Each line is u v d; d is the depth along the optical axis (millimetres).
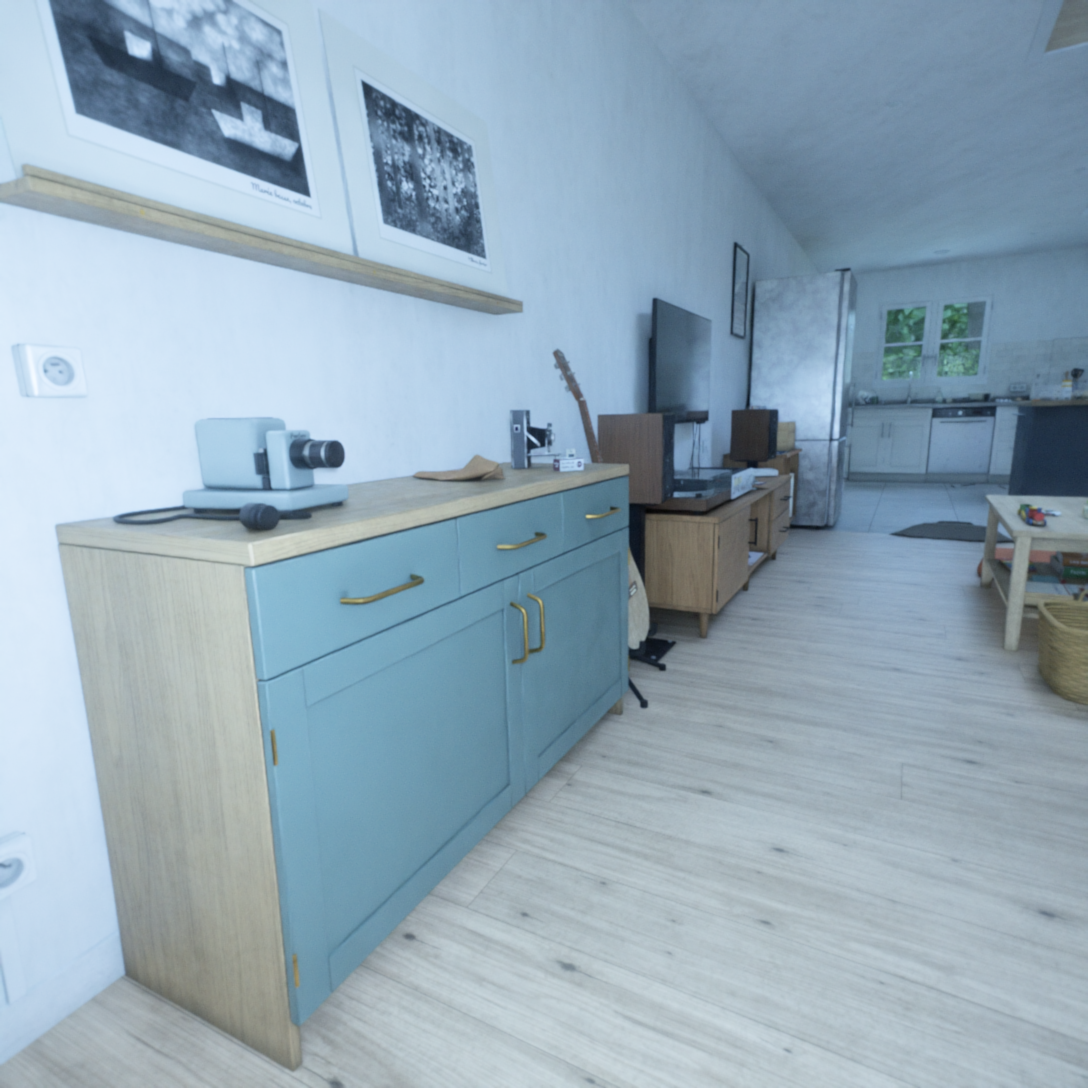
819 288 4892
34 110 951
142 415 1148
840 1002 1097
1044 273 7674
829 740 1934
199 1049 1046
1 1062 1039
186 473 1224
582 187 2523
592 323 2689
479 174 1912
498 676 1404
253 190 1251
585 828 1549
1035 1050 1021
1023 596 2553
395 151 1601
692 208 3706
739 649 2671
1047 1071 991
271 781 908
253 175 1253
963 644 2682
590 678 1839
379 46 1571
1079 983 1134
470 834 1343
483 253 1914
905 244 7001
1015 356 7920
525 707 1507
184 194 1134
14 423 992
